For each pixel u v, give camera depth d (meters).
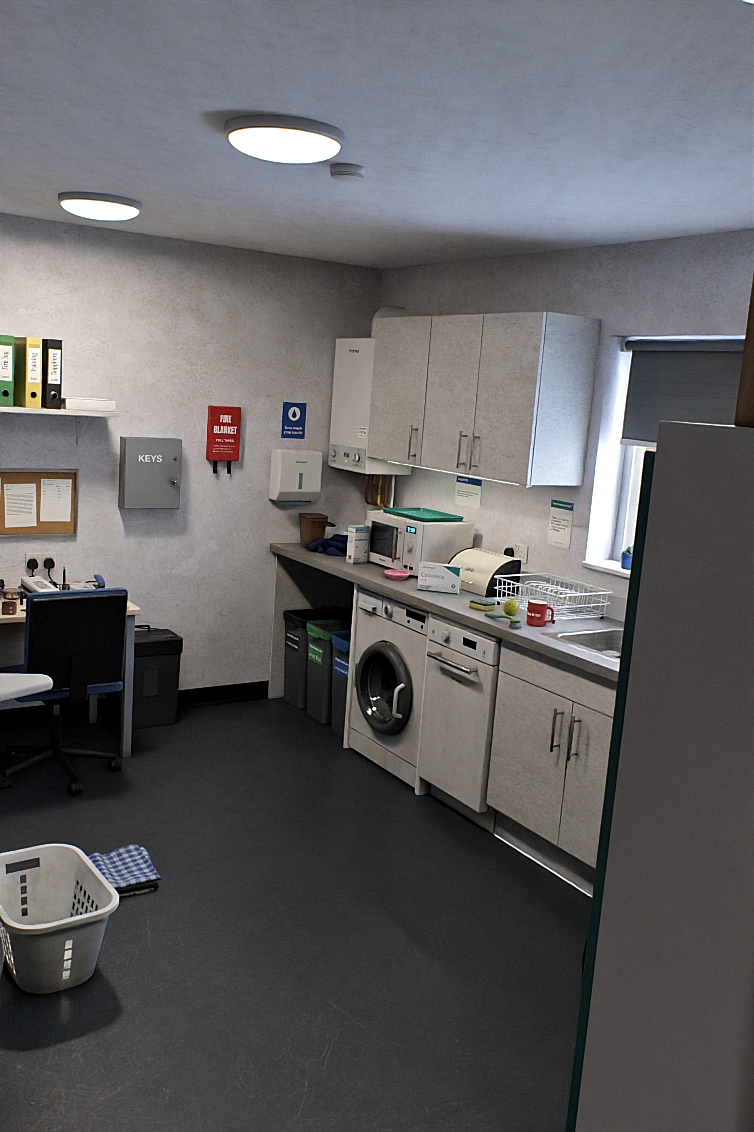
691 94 2.162
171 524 5.320
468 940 3.384
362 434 5.406
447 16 1.813
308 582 5.799
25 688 2.937
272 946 3.265
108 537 5.149
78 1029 2.789
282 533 5.688
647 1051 0.940
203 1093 2.574
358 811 4.350
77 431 4.962
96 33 2.039
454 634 4.250
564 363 4.251
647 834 0.931
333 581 5.889
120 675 4.353
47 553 4.986
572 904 3.675
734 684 0.845
